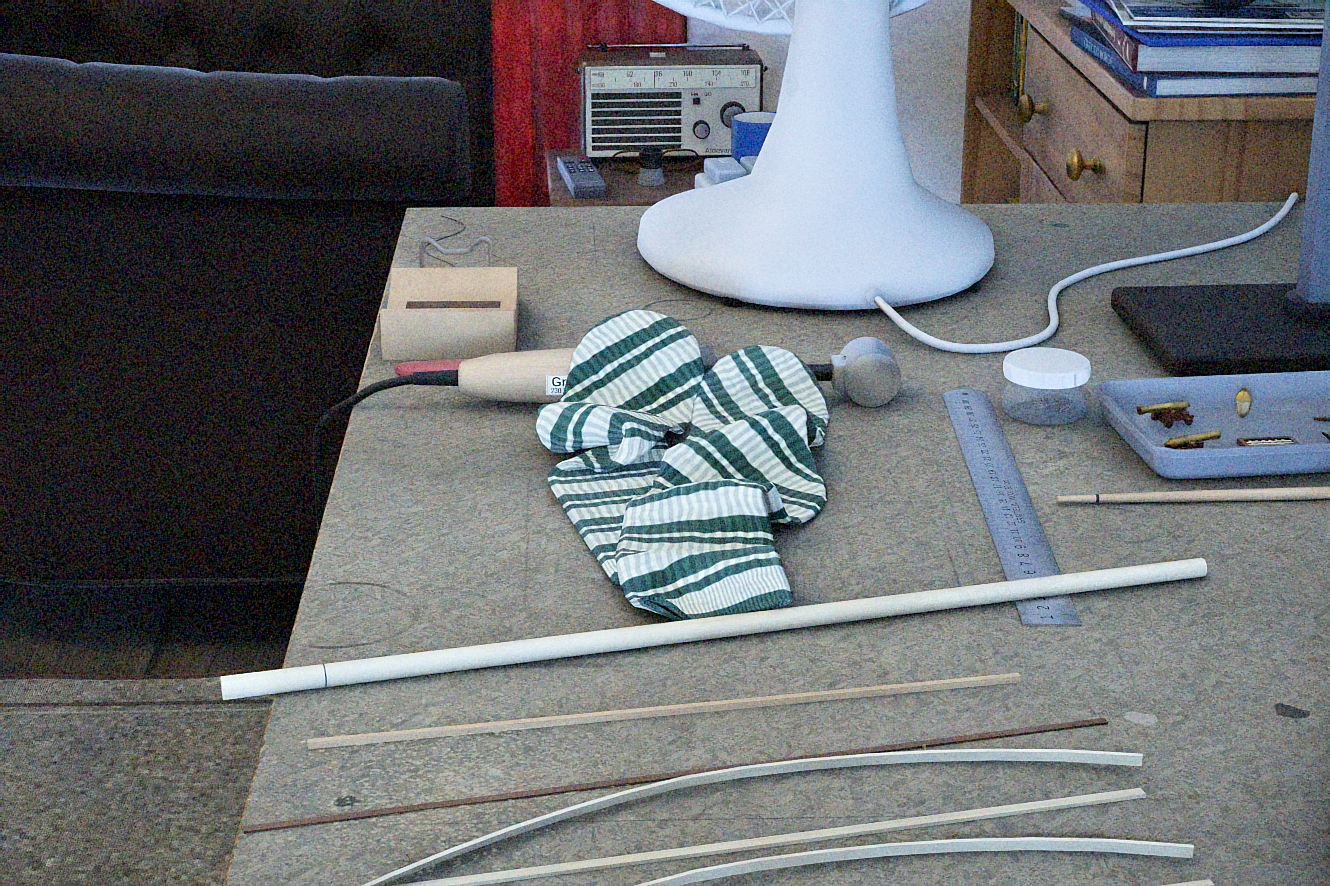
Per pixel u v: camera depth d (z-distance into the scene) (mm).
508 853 832
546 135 3390
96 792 2422
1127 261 1551
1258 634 1008
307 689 955
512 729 922
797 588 1054
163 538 2678
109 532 2671
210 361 2584
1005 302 1477
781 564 1025
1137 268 1551
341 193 2437
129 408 2605
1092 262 1565
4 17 3020
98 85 2400
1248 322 1375
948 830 849
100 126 2384
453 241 1611
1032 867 824
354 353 2586
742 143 3087
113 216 2511
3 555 2697
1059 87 2600
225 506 2663
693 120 3227
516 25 3340
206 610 2873
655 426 1191
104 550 2681
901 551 1095
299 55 3106
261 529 2677
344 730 922
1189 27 2243
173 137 2390
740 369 1281
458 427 1254
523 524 1125
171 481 2646
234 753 2505
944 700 948
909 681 964
